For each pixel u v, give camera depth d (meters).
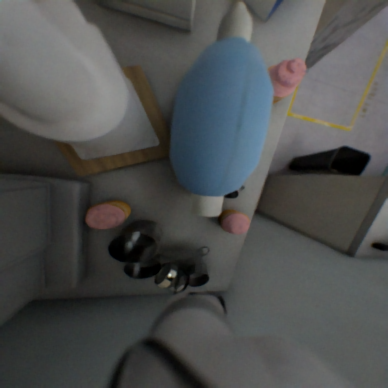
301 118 1.155
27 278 0.174
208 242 0.271
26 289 0.176
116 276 0.256
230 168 0.116
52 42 0.068
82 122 0.113
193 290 0.150
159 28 0.174
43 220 0.171
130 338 0.209
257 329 0.246
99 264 0.244
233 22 0.124
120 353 0.191
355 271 0.476
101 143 0.136
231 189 0.137
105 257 0.242
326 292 0.358
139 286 0.270
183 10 0.156
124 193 0.219
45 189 0.166
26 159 0.186
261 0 0.173
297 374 0.052
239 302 0.296
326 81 1.110
